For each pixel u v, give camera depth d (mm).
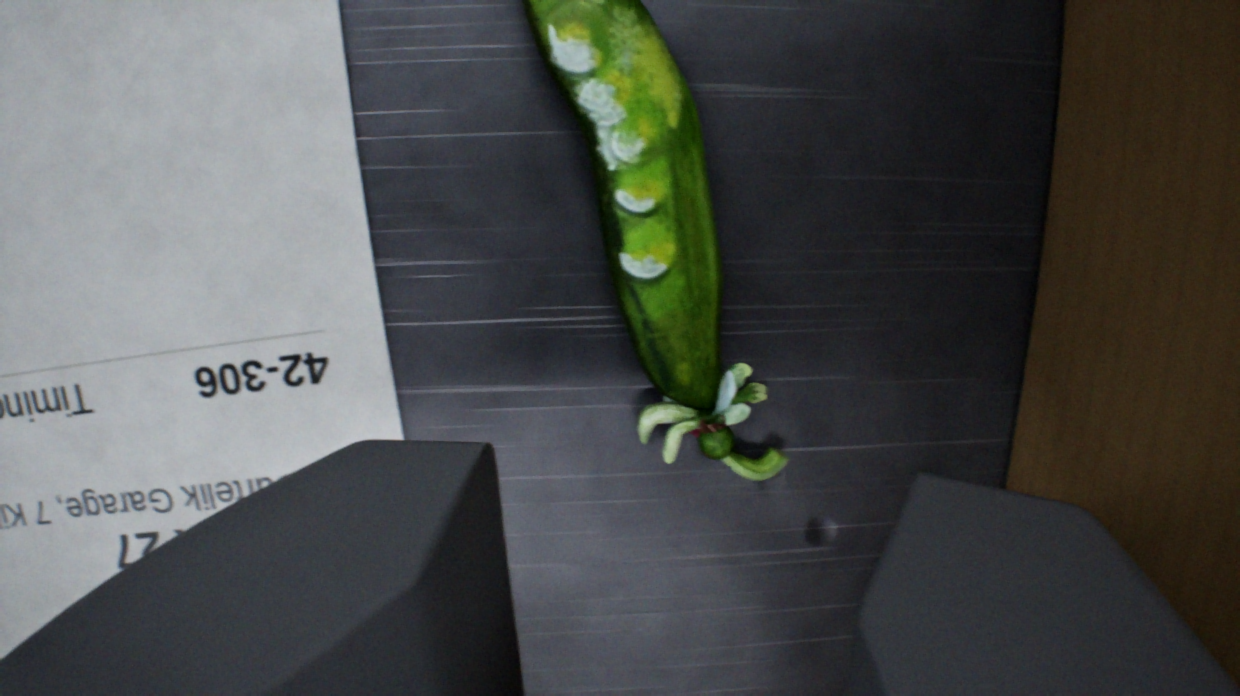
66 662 52
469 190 166
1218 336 124
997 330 181
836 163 171
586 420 177
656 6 162
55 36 151
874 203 173
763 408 180
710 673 192
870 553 190
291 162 161
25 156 155
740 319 176
